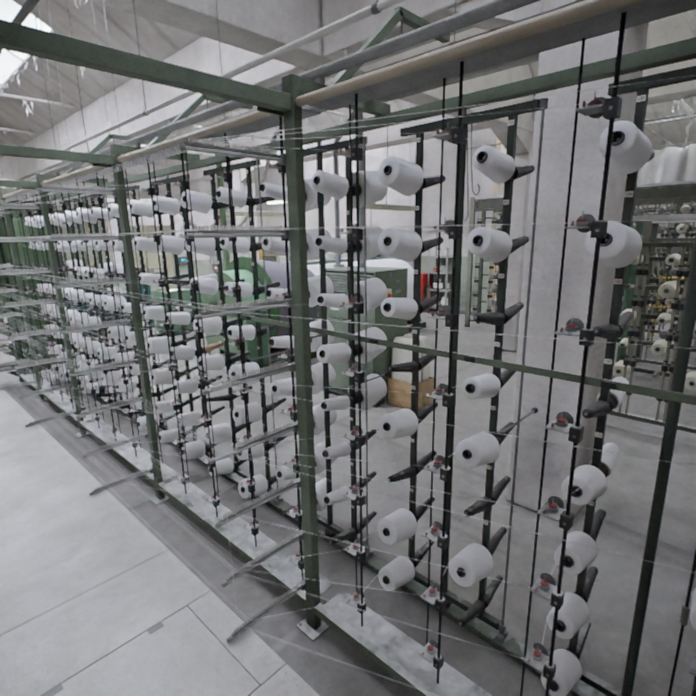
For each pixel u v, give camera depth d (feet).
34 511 9.180
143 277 11.516
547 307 8.936
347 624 6.613
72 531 8.526
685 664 6.406
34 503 9.461
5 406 15.074
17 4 16.897
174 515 10.083
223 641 6.141
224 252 23.299
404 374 15.756
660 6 3.169
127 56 3.966
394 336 16.250
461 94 4.174
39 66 20.562
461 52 3.842
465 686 5.775
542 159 8.495
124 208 9.085
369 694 6.072
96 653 5.999
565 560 5.202
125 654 5.976
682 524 9.443
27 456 11.536
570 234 8.404
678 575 8.054
